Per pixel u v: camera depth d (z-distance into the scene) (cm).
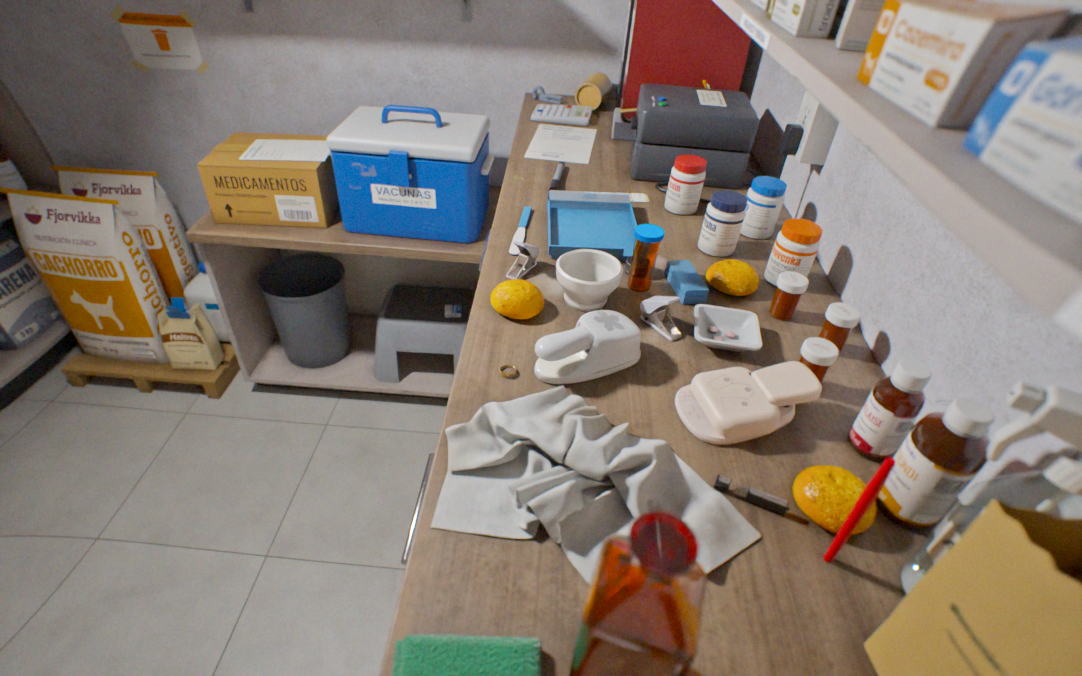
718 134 111.7
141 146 183.2
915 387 57.8
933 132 34.4
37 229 165.4
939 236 66.8
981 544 37.0
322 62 163.5
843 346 79.4
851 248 87.0
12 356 186.3
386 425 184.7
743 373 68.9
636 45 132.1
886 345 76.0
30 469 167.0
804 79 47.1
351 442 178.9
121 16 160.1
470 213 147.5
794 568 53.5
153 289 179.8
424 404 192.4
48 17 162.8
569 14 151.4
